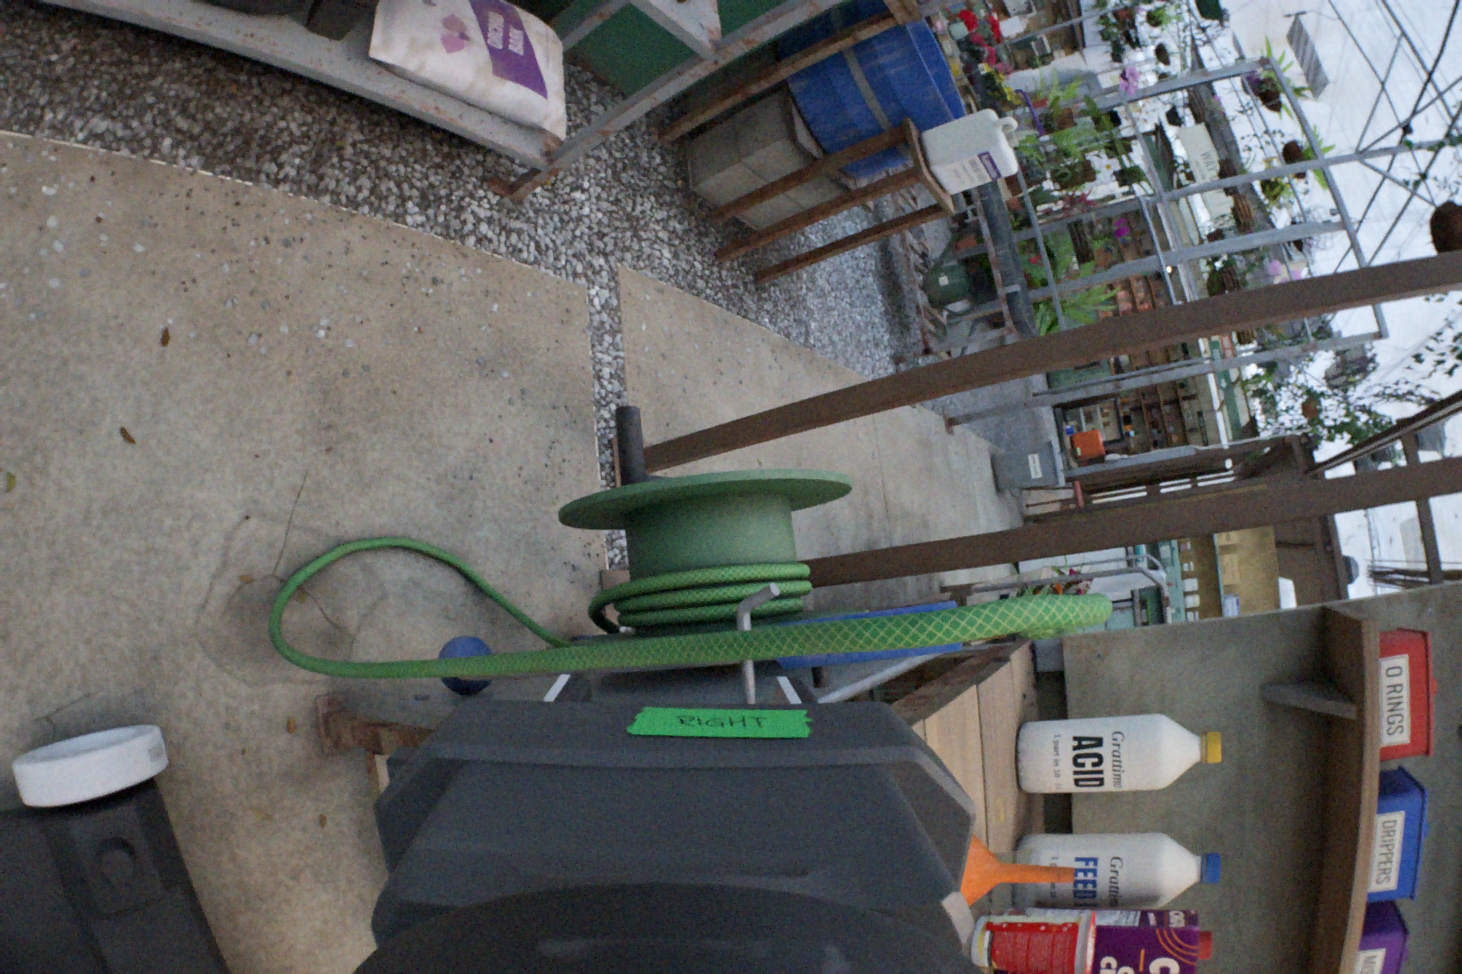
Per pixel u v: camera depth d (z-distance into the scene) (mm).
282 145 857
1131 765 610
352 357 967
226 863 681
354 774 877
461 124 1021
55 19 468
